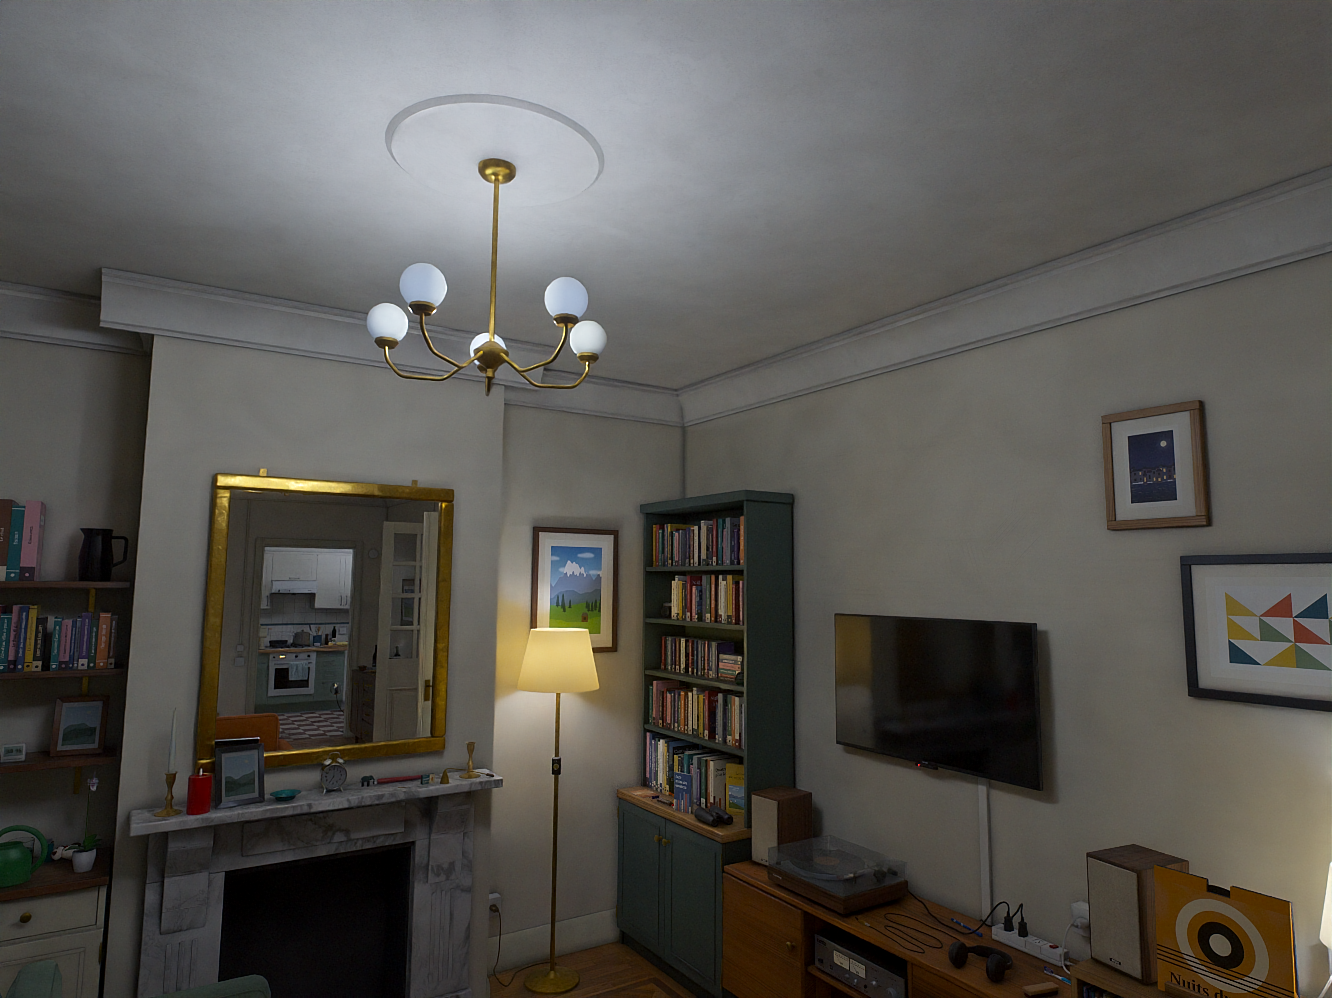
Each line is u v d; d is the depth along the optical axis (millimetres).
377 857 3682
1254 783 2338
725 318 3417
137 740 2988
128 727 2977
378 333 2064
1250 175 2194
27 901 2782
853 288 3057
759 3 1559
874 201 2362
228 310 3193
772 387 4166
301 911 3499
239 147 2096
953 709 3101
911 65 1742
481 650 3713
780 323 3476
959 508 3231
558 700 4035
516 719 4172
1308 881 2219
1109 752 2684
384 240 2661
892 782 3419
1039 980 2563
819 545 3872
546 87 1830
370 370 3551
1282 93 1829
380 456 3544
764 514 3925
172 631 3076
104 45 1699
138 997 2886
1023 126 1969
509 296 3175
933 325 3294
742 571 4298
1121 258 2647
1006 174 2200
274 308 3237
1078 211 2414
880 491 3578
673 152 2102
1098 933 2367
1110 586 2716
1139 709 2614
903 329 3397
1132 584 2657
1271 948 2009
